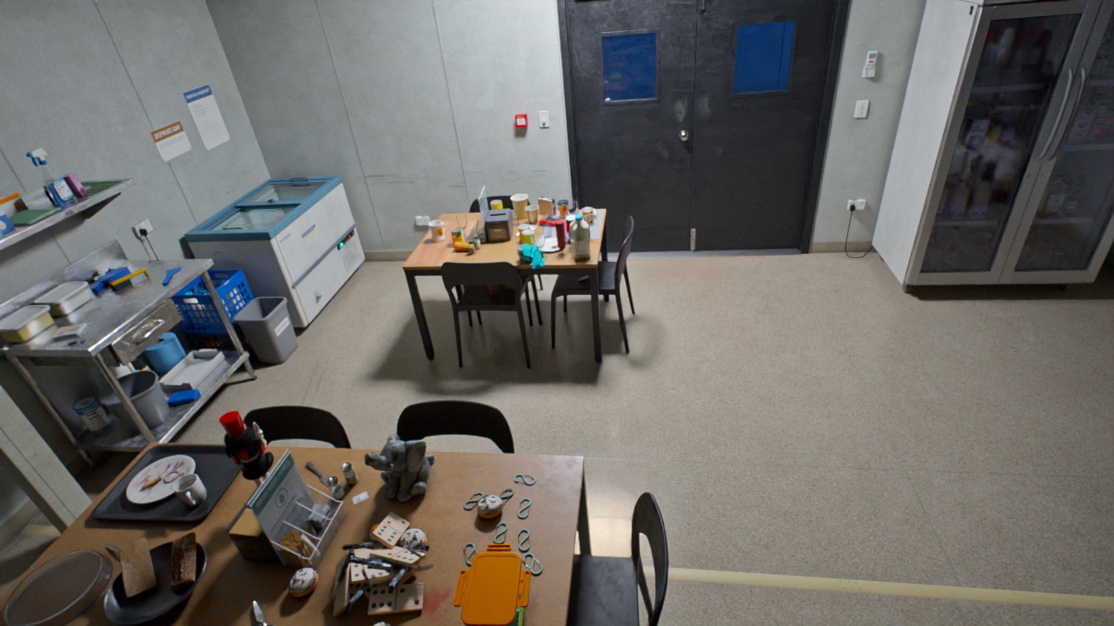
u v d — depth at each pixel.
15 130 2.969
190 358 3.768
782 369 3.504
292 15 4.222
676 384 3.477
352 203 5.003
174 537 1.948
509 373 3.717
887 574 2.364
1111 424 2.914
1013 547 2.412
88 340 2.790
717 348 3.738
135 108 3.666
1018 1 3.028
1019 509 2.559
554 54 4.126
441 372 3.792
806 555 2.468
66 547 1.955
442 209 4.917
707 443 3.056
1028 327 3.626
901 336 3.667
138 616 1.698
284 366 4.016
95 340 2.783
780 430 3.086
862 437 2.993
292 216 4.128
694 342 3.815
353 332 4.307
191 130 4.115
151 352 3.582
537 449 3.132
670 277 4.562
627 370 3.632
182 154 4.034
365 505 1.989
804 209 4.544
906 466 2.812
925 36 3.628
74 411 3.266
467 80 4.306
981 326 3.678
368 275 5.077
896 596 2.285
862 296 4.089
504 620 1.431
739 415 3.209
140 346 2.985
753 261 4.656
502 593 1.493
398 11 4.110
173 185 3.956
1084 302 3.791
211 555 1.873
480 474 2.059
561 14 3.968
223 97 4.427
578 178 4.657
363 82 4.419
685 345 3.796
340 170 4.847
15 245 2.966
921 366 3.411
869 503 2.655
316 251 4.432
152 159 3.789
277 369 3.993
